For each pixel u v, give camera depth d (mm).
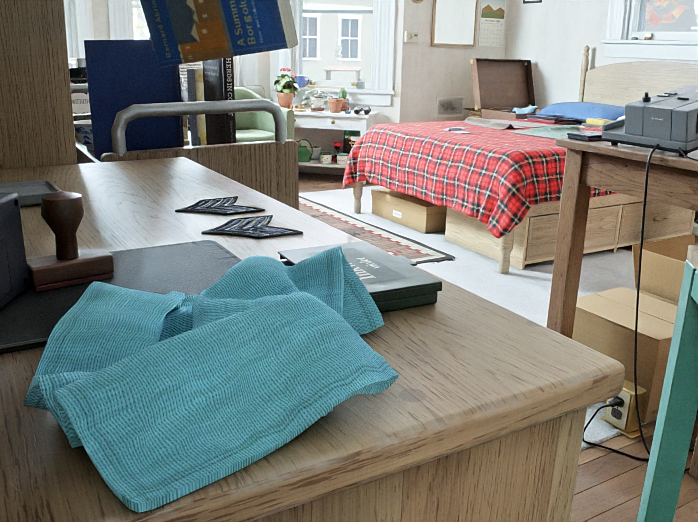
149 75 1215
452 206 3524
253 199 776
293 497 284
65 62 975
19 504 252
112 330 327
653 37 4677
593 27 5070
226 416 293
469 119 4522
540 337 416
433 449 319
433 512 349
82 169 946
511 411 340
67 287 473
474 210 3361
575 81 5294
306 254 516
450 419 323
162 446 278
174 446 279
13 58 939
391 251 3594
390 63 5422
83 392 270
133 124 1234
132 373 280
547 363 381
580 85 5157
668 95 1736
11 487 262
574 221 1957
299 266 453
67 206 458
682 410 729
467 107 5871
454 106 5791
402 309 456
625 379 1949
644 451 1830
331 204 4666
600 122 4244
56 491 261
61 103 987
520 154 3206
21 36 936
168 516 256
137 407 279
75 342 322
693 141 1615
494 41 5814
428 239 3853
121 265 523
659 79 4576
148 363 285
